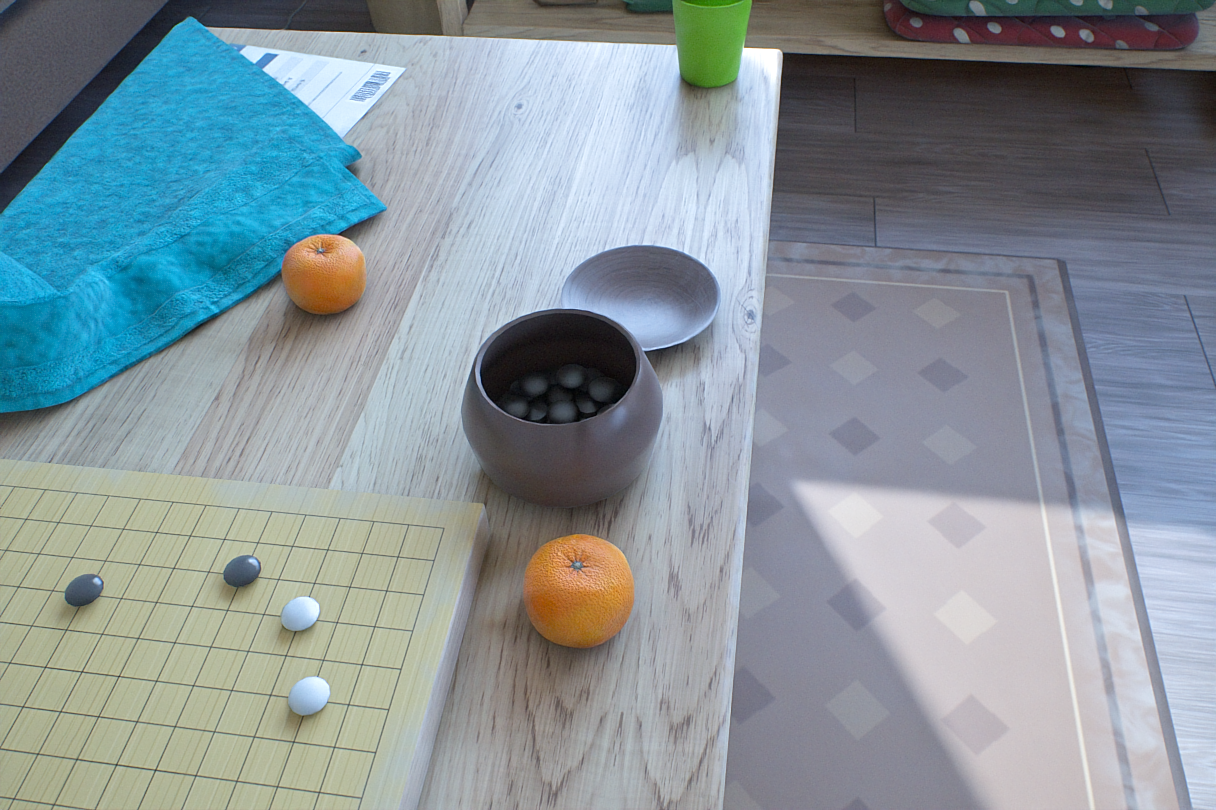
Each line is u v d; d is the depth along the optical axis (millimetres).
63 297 681
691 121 915
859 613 1070
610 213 826
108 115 959
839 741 975
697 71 940
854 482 1190
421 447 661
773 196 1591
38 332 671
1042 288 1409
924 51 1596
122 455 668
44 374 682
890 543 1129
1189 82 1769
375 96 968
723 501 620
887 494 1176
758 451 1229
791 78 1834
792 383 1304
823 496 1178
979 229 1512
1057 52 1562
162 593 556
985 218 1530
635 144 894
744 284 758
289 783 479
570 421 621
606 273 763
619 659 550
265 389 704
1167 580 1087
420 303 759
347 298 742
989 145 1662
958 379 1296
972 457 1208
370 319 749
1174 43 1506
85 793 480
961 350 1332
